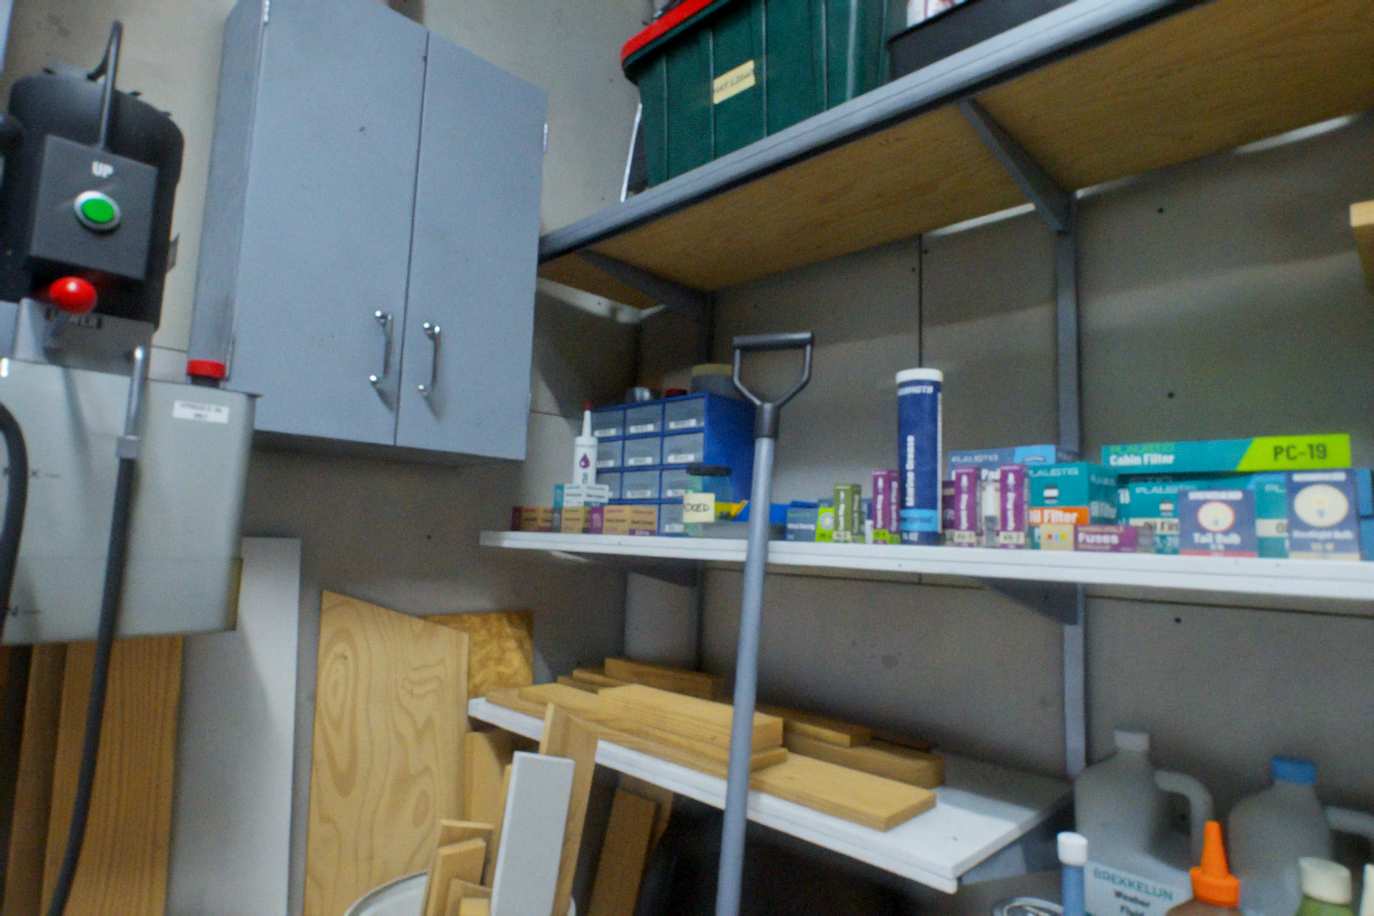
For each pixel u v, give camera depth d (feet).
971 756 4.218
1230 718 3.423
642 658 6.160
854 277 5.111
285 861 4.092
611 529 4.697
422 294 4.324
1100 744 3.777
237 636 4.153
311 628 4.594
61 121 2.780
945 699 4.356
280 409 3.753
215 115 4.345
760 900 4.927
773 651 5.247
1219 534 2.400
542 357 5.913
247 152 3.763
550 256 5.260
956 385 4.516
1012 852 3.150
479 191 4.626
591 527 4.831
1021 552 2.689
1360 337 3.251
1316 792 3.192
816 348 5.270
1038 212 4.283
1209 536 2.415
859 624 4.799
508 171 4.783
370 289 4.110
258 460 4.434
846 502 3.352
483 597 5.434
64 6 3.901
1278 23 2.748
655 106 4.677
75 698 3.570
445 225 4.450
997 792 3.587
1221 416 3.571
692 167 4.447
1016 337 4.294
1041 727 3.979
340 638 4.630
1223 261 3.632
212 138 4.335
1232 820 2.894
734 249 5.070
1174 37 2.842
